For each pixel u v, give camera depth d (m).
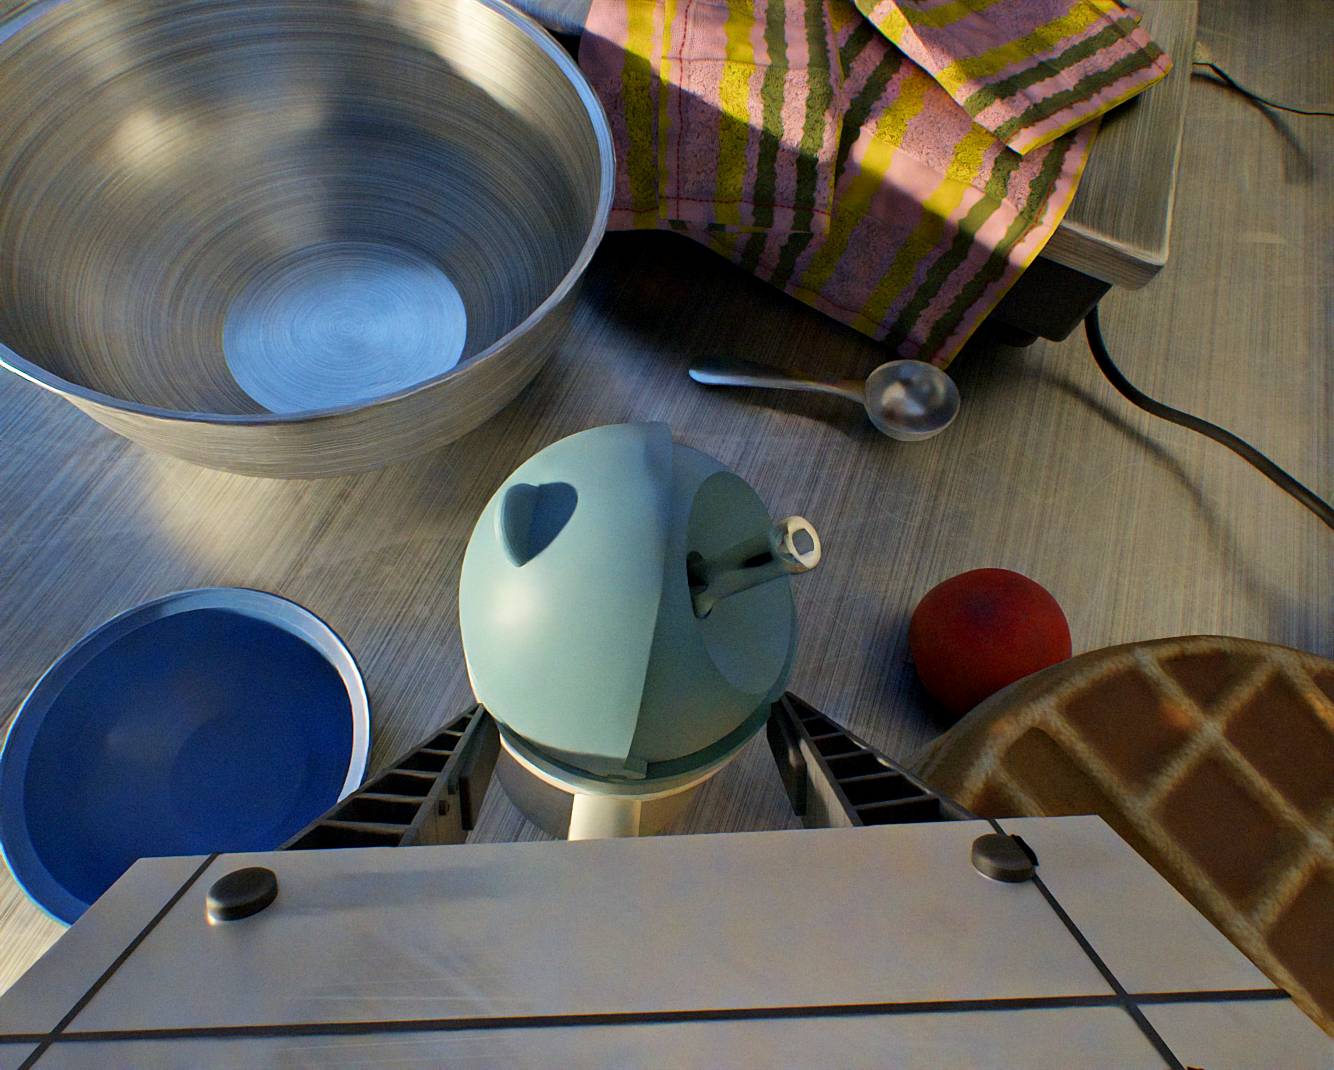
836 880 0.078
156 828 0.251
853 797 0.129
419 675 0.289
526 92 0.324
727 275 0.390
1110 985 0.064
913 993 0.064
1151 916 0.072
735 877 0.079
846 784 0.128
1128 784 0.151
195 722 0.268
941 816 0.121
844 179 0.321
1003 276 0.329
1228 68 0.527
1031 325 0.373
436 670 0.290
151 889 0.079
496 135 0.348
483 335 0.346
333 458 0.253
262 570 0.297
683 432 0.348
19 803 0.219
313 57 0.338
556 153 0.327
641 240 0.392
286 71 0.340
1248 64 0.532
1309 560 0.364
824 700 0.305
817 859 0.081
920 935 0.070
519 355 0.261
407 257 0.366
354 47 0.337
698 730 0.148
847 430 0.360
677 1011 0.062
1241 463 0.383
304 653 0.268
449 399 0.250
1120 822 0.149
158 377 0.305
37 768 0.228
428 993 0.065
